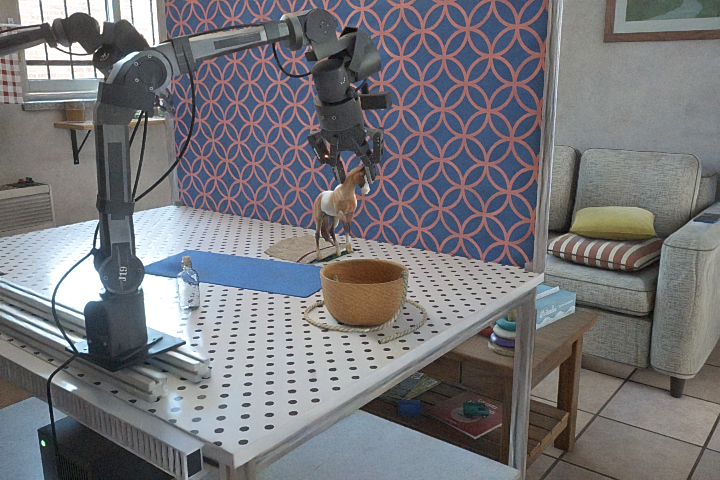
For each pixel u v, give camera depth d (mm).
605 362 2690
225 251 1673
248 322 1198
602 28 3088
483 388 1753
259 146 1964
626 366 2653
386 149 1684
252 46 988
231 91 1991
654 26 2944
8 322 1136
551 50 1361
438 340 1143
